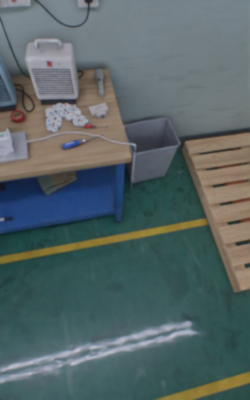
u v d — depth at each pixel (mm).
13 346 1549
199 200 2075
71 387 1480
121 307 1687
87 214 1719
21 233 1858
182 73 1643
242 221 1947
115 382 1505
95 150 1213
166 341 1617
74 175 1815
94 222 1933
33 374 1495
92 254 1827
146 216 1983
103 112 1296
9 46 1278
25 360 1522
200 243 1916
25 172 1137
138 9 1258
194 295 1750
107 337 1605
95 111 1295
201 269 1832
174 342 1617
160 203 2039
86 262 1799
